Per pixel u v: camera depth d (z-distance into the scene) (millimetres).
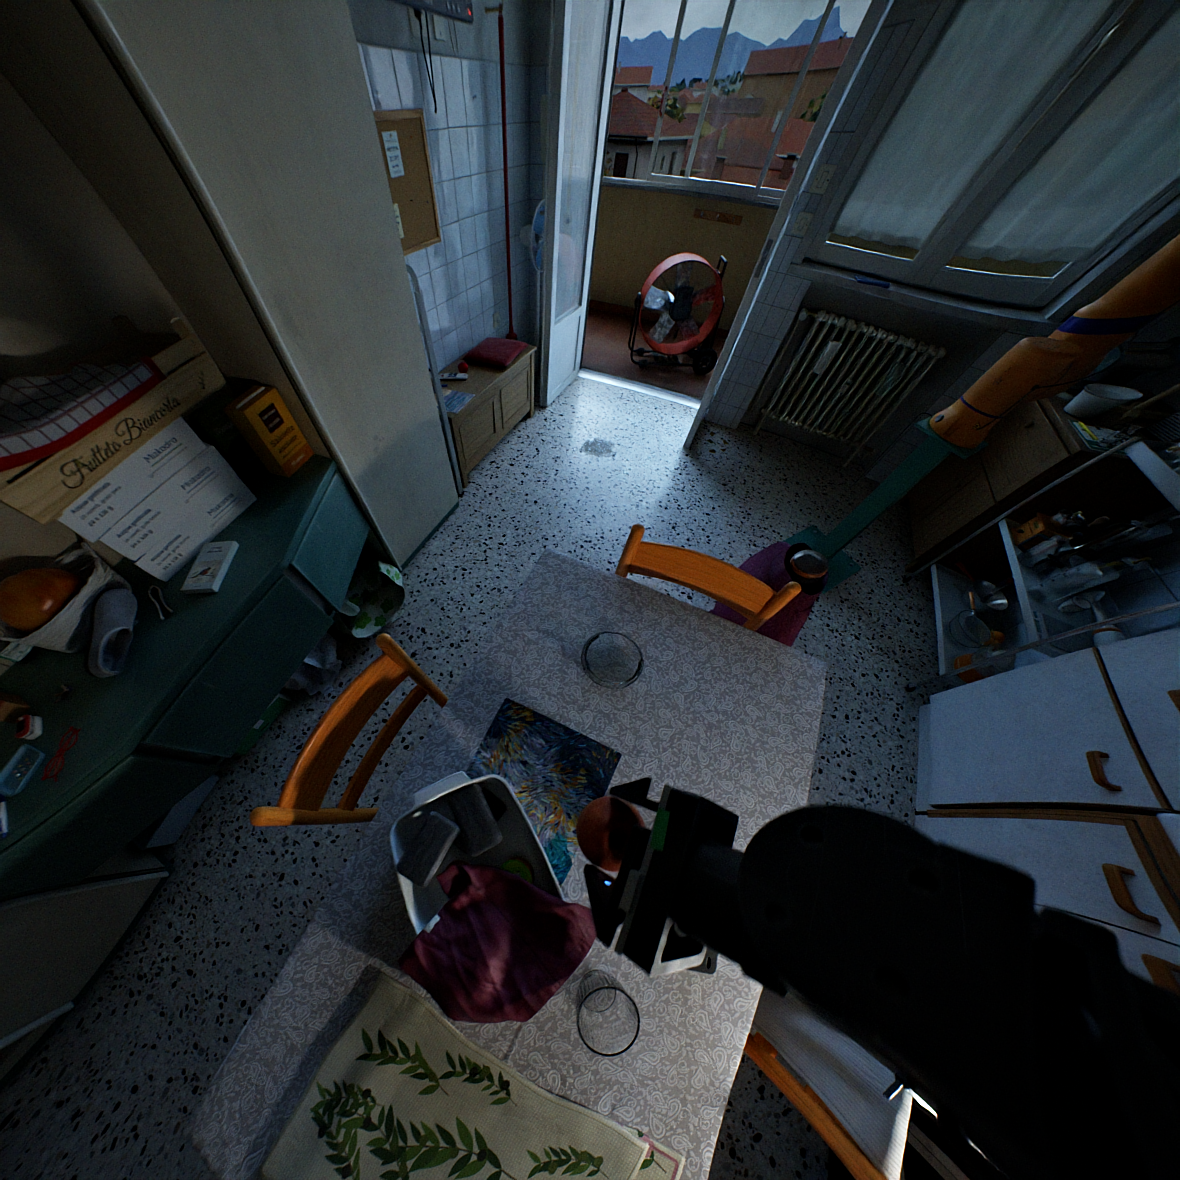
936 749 1177
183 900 1075
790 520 1896
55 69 474
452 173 1246
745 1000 426
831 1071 394
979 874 67
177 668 754
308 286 760
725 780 569
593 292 3199
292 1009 422
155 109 445
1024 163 1076
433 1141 353
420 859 459
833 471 2116
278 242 654
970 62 1007
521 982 403
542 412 2371
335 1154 342
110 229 623
